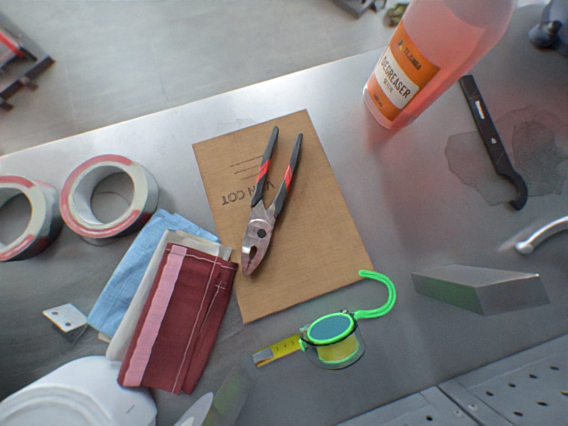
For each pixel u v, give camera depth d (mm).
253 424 245
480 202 295
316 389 251
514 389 218
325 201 290
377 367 256
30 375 254
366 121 319
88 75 1452
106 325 246
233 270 265
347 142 312
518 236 286
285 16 1548
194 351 249
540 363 236
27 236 259
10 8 1558
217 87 1435
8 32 1518
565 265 279
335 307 269
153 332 235
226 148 305
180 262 249
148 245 262
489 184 300
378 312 268
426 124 318
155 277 241
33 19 1540
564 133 315
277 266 274
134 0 1575
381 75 270
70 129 1374
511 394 214
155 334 236
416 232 287
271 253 277
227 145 306
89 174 279
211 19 1543
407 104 259
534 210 293
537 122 318
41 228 262
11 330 264
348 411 247
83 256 281
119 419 204
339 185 299
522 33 349
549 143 312
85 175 276
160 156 308
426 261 280
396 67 244
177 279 246
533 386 215
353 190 298
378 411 242
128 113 1397
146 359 233
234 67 1465
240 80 1446
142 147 310
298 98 326
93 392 207
